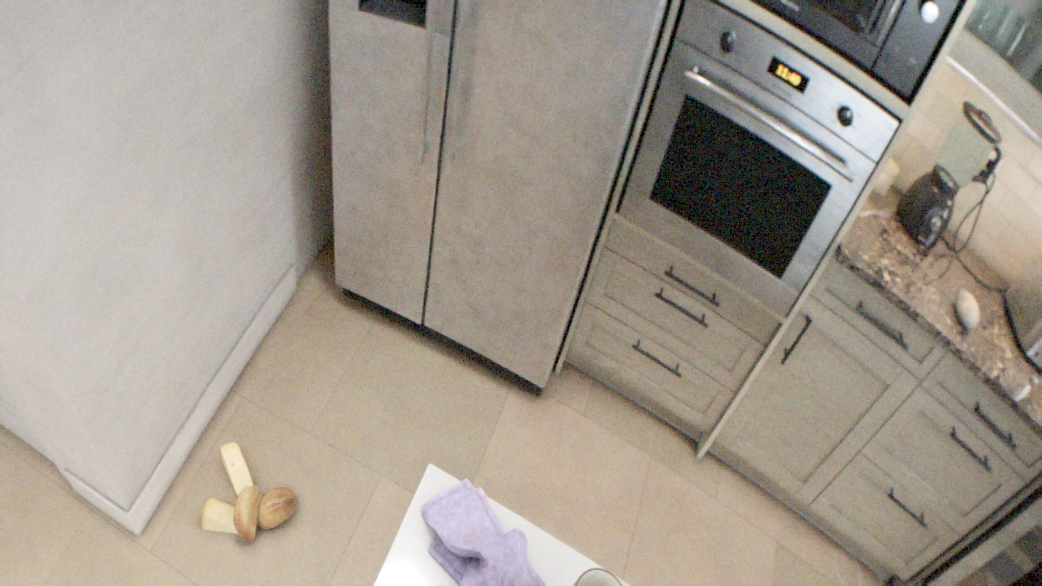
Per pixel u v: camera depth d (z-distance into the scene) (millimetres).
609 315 1869
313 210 2197
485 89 1350
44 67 924
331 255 2387
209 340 1897
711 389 1817
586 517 1948
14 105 904
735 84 1114
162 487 1942
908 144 1259
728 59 1084
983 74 831
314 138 1976
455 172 1582
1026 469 1167
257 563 1882
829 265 1278
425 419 2082
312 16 1632
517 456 2031
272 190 1875
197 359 1875
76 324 1312
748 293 1471
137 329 1536
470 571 825
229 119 1514
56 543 1907
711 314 1631
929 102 1135
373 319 2253
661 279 1660
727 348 1682
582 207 1446
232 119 1525
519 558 833
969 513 1399
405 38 1349
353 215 1896
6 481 1999
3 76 854
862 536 1768
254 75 1522
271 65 1569
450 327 2040
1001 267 1249
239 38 1391
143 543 1907
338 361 2175
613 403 2126
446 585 851
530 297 1760
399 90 1474
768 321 1520
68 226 1164
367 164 1715
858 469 1616
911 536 1625
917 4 736
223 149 1550
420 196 1706
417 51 1362
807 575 1878
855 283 1263
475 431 2066
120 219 1305
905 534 1639
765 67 1042
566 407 2113
